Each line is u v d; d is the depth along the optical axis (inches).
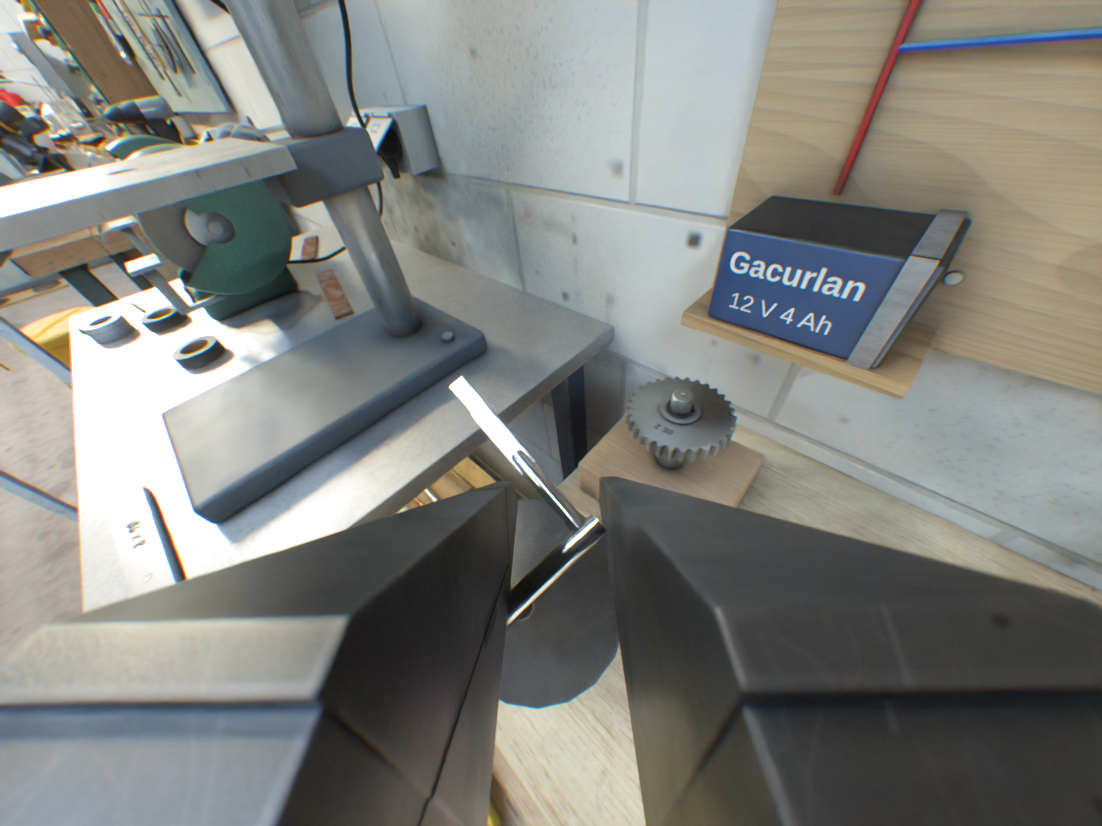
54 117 100.13
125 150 24.56
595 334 19.39
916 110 8.12
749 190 11.15
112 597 12.14
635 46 11.86
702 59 10.89
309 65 12.10
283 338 22.81
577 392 22.60
